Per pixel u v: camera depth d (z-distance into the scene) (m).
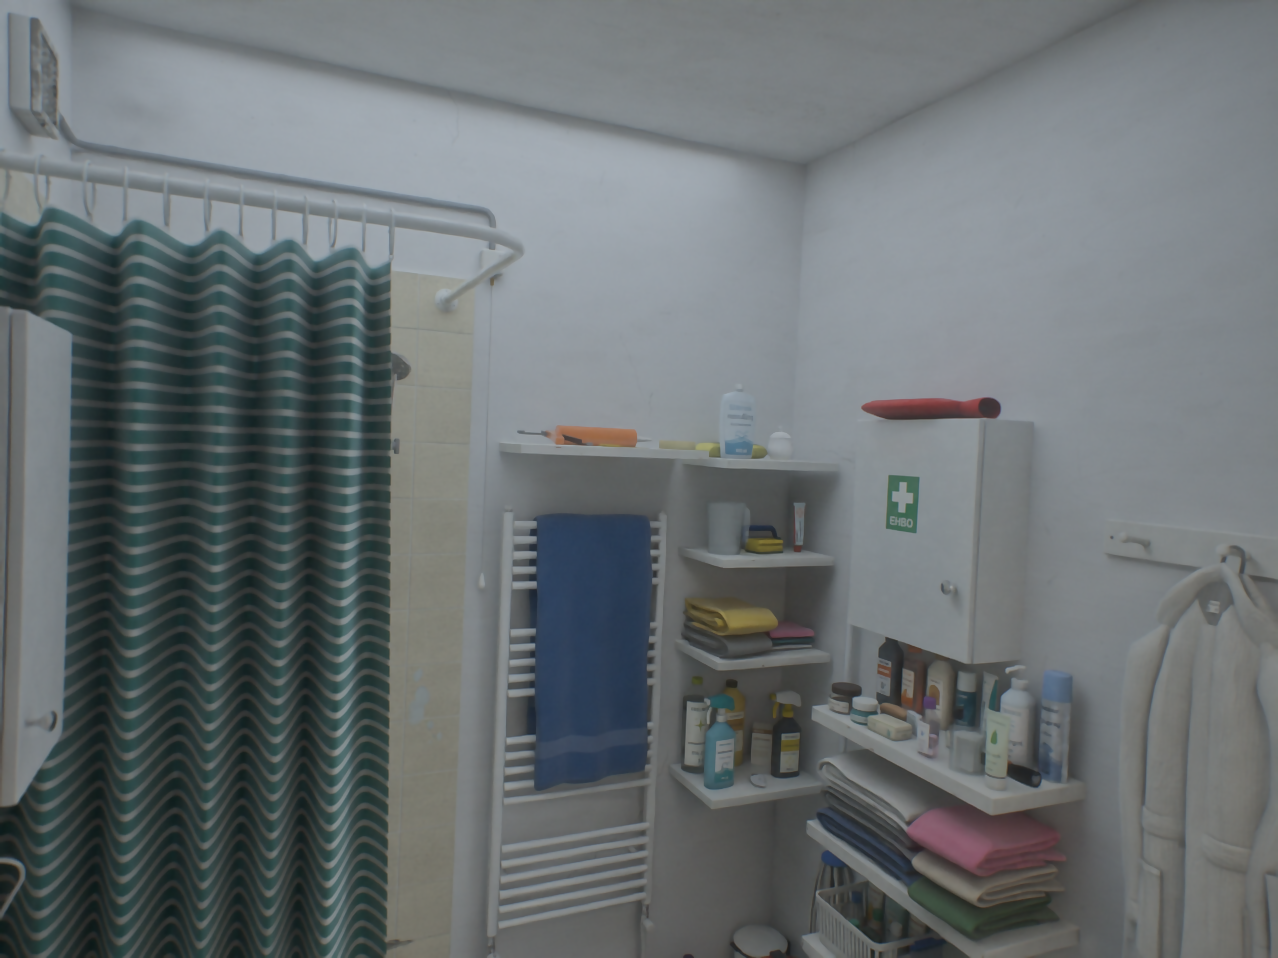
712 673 2.713
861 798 2.052
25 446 0.973
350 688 1.444
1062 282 1.873
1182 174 1.642
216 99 2.071
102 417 1.341
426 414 2.296
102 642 1.370
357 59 2.134
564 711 2.381
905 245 2.329
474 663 2.394
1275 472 1.480
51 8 1.772
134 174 1.288
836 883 2.416
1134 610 1.704
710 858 2.743
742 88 2.199
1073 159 1.858
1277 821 1.376
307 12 1.910
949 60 2.005
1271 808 1.385
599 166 2.476
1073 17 1.797
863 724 2.089
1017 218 1.989
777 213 2.731
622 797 2.604
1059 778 1.780
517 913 2.483
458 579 2.352
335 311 1.396
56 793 1.242
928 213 2.252
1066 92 1.881
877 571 2.156
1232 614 1.445
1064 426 1.858
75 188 1.965
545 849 2.509
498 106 2.348
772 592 2.792
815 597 2.660
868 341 2.459
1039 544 1.909
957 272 2.153
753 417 2.495
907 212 2.326
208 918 1.332
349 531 1.387
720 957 2.775
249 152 2.104
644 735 2.496
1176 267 1.646
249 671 1.459
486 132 2.338
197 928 1.318
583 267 2.471
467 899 2.420
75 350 1.245
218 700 1.326
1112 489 1.752
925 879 1.848
